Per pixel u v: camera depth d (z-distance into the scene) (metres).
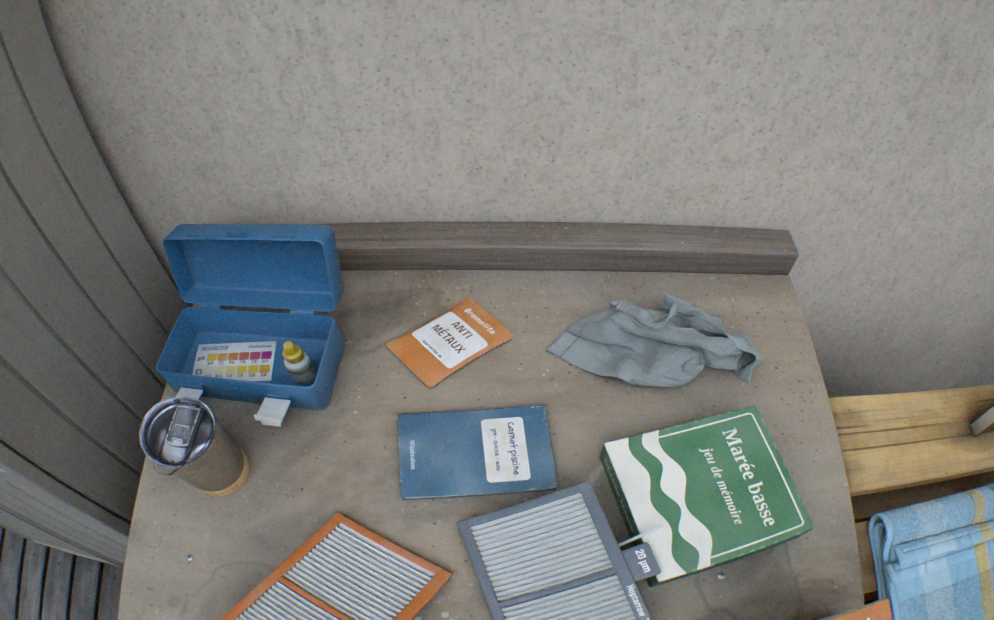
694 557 0.527
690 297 0.781
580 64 0.600
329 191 0.764
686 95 0.627
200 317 0.719
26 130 0.493
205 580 0.541
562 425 0.668
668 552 0.532
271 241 0.675
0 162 0.461
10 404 0.494
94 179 0.650
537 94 0.637
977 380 1.217
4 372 0.489
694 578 0.549
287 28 0.553
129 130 0.653
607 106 0.647
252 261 0.696
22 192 0.507
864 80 0.575
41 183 0.540
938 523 0.530
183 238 0.638
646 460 0.597
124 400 0.740
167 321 0.873
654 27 0.553
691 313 0.743
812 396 0.681
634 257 0.788
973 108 0.574
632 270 0.811
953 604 0.469
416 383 0.704
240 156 0.706
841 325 1.007
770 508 0.555
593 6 0.536
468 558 0.571
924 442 0.644
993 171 0.659
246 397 0.671
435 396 0.693
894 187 0.715
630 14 0.542
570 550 0.549
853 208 0.758
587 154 0.710
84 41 0.524
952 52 0.510
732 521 0.549
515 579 0.546
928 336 1.039
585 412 0.678
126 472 0.723
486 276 0.805
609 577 0.522
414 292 0.789
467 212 0.798
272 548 0.571
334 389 0.698
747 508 0.557
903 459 0.632
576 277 0.803
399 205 0.787
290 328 0.721
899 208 0.749
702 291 0.787
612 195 0.766
